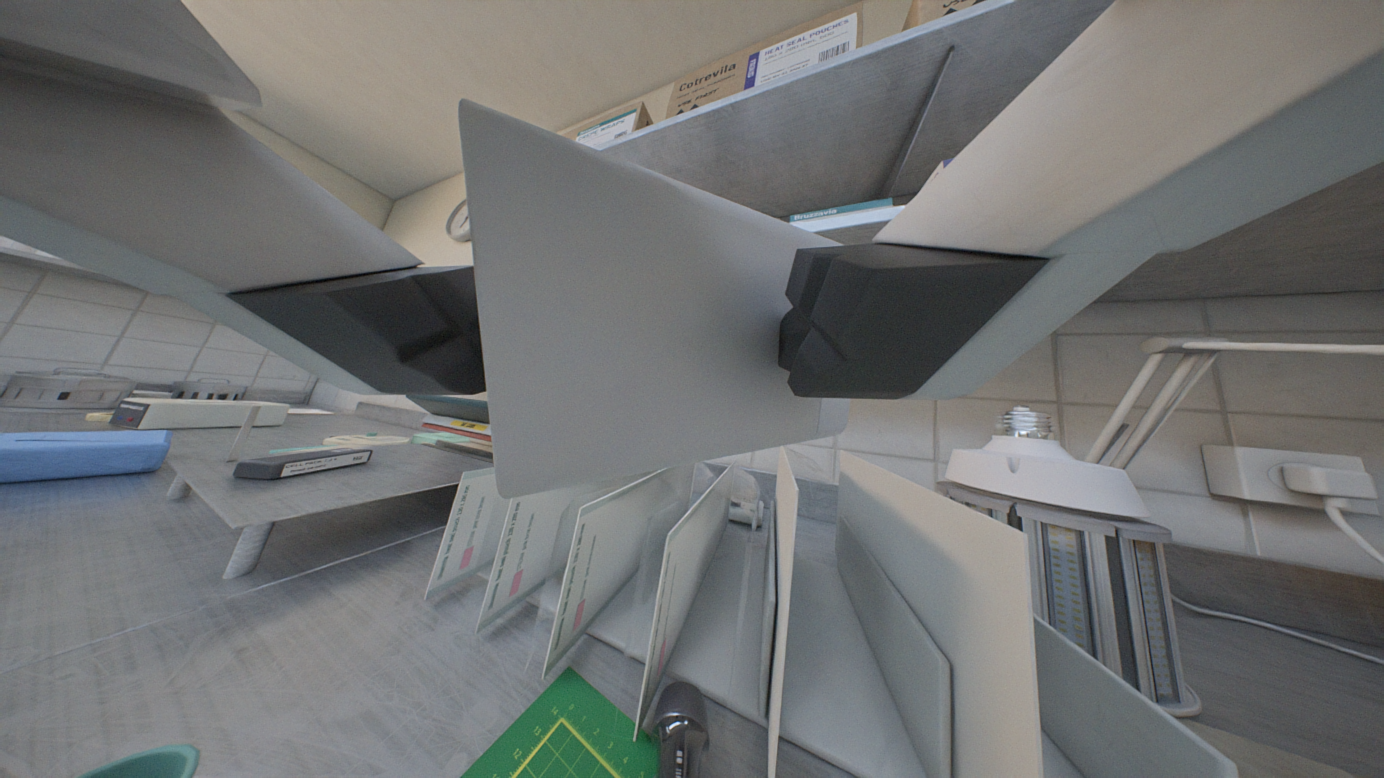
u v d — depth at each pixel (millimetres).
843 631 206
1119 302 390
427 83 973
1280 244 261
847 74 358
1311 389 315
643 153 498
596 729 131
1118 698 120
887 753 131
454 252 1188
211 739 115
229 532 259
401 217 1523
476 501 225
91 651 145
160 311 1044
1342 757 154
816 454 487
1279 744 157
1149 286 345
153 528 254
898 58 338
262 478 286
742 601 228
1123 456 318
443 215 1321
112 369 979
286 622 173
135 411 596
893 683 159
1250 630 264
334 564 230
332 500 255
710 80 469
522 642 175
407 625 179
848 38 382
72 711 120
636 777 115
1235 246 268
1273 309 338
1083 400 380
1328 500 272
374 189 1542
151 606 174
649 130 459
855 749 131
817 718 143
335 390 1304
